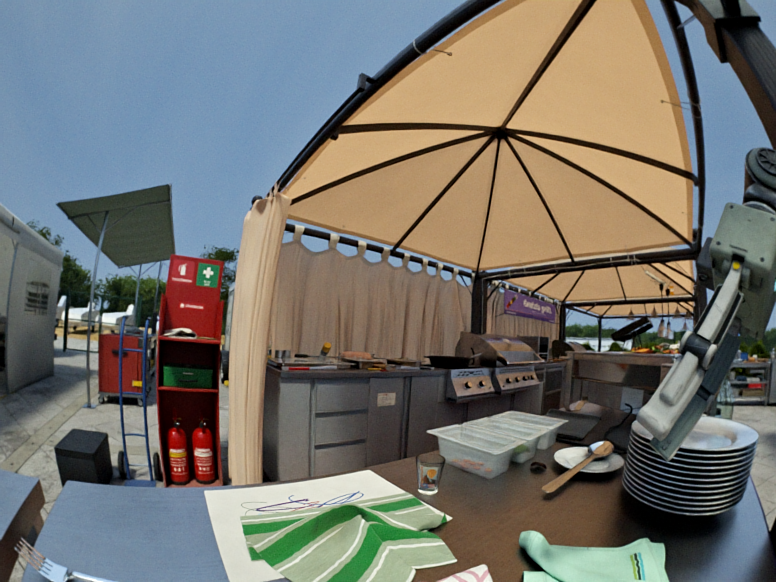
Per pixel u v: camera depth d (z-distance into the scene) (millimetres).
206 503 328
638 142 1213
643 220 2147
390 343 3365
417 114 1489
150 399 3539
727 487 196
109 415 2473
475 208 3077
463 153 2442
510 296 4741
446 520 359
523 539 285
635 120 1026
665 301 4282
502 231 3292
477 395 2777
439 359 2937
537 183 2552
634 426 394
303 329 2849
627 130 1169
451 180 2687
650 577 154
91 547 151
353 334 3092
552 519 340
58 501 181
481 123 2007
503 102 1583
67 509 180
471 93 1320
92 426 2037
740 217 121
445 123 1800
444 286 3935
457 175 2629
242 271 1698
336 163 1865
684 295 4178
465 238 3462
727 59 151
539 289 5139
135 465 1532
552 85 1209
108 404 2803
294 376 1873
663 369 605
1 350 1759
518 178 2612
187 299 1973
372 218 2847
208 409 2032
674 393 136
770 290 103
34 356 2444
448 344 4000
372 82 939
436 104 1386
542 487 428
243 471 1520
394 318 3417
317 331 2875
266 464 2031
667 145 1028
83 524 175
